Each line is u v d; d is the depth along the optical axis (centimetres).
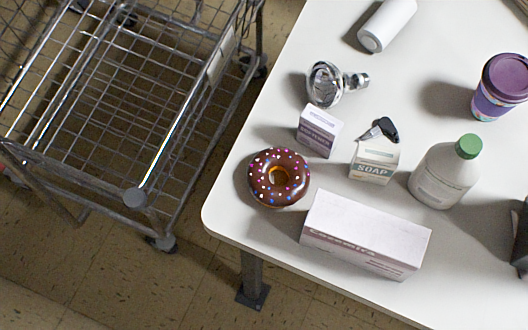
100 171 192.7
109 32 208.5
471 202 101.0
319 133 96.3
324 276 96.8
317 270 97.1
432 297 96.0
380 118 104.2
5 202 189.0
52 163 117.5
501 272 97.4
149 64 204.9
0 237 185.6
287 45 109.8
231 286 181.9
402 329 178.7
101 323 178.0
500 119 105.8
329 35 110.6
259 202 100.5
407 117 105.7
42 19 209.7
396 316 97.0
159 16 193.6
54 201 148.9
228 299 180.6
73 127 197.3
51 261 183.5
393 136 103.4
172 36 208.4
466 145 82.4
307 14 111.9
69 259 183.7
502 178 102.4
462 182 88.0
